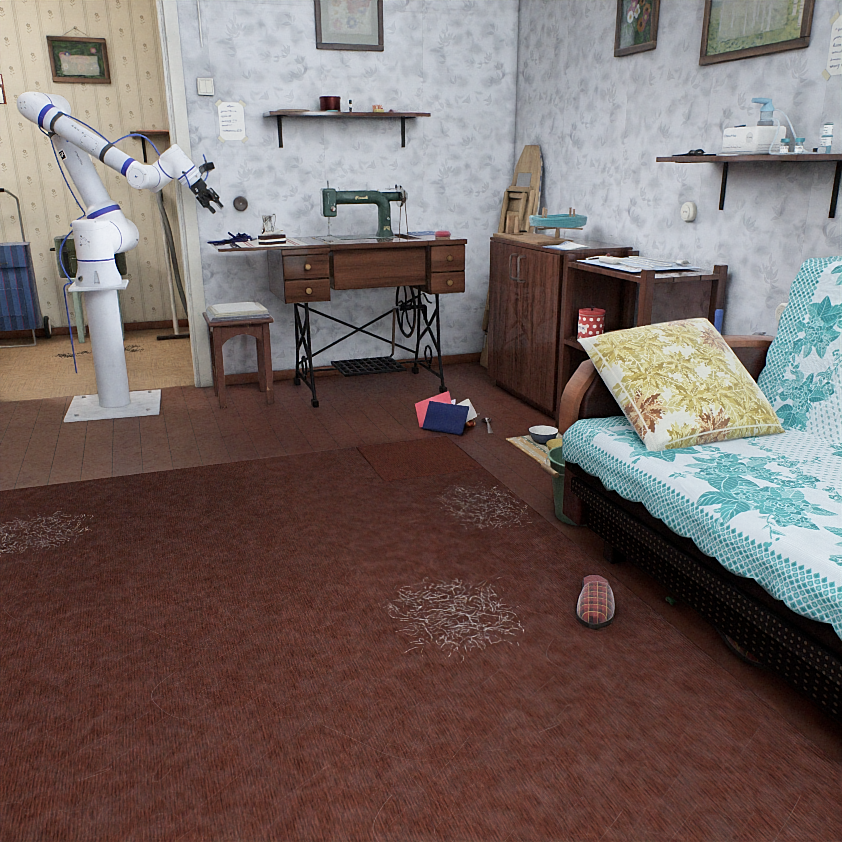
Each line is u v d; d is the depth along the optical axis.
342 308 4.341
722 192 2.907
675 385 2.051
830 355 2.186
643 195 3.356
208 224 3.990
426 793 1.489
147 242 5.525
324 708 1.721
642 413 2.026
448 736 1.635
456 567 2.309
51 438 3.443
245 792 1.497
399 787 1.504
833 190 2.459
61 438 3.442
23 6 4.915
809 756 1.578
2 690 1.795
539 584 2.214
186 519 2.637
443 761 1.567
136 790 1.506
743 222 2.833
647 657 1.888
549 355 3.504
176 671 1.852
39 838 1.405
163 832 1.412
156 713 1.713
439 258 3.843
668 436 1.988
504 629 2.003
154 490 2.873
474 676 1.822
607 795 1.483
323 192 3.826
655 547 1.910
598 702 1.733
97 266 3.612
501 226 4.344
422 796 1.483
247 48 3.820
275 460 3.151
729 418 2.040
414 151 4.222
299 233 4.149
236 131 3.907
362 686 1.791
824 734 1.645
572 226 3.489
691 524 1.740
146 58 5.205
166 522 2.617
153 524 2.603
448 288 3.903
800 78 2.539
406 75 4.097
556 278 3.372
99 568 2.325
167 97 3.769
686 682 1.798
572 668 1.849
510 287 3.793
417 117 4.066
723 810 1.449
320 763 1.565
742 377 2.121
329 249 3.653
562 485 2.547
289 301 3.665
